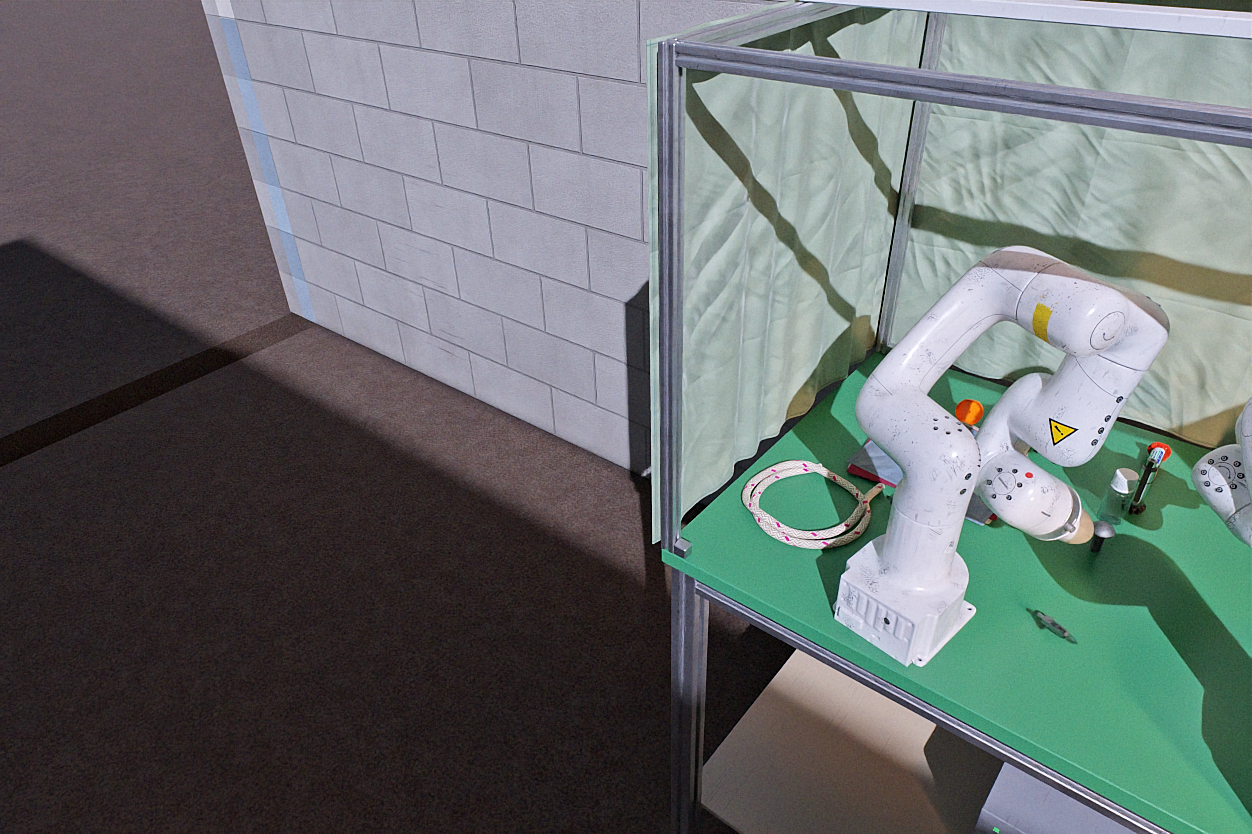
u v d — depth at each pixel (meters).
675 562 1.151
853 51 1.118
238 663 2.122
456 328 2.969
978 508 1.195
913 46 1.278
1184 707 0.927
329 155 2.965
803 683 1.740
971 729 0.968
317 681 2.069
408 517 2.568
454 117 2.463
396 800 1.805
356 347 3.455
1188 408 1.309
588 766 1.859
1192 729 0.904
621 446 2.692
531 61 2.178
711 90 0.908
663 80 0.803
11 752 1.927
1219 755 0.878
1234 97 1.098
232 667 2.112
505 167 2.426
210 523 2.569
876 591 0.979
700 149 0.931
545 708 1.987
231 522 2.571
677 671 1.296
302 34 2.737
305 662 2.119
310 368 3.325
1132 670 0.969
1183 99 1.133
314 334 3.558
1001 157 1.313
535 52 2.156
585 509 2.577
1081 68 1.190
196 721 1.983
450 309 2.938
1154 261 1.241
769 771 1.578
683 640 1.262
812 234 1.225
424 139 2.596
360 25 2.535
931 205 1.411
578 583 2.320
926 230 1.437
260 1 2.797
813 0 0.945
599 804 1.785
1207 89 1.109
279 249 3.525
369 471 2.763
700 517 1.208
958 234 1.413
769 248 1.129
